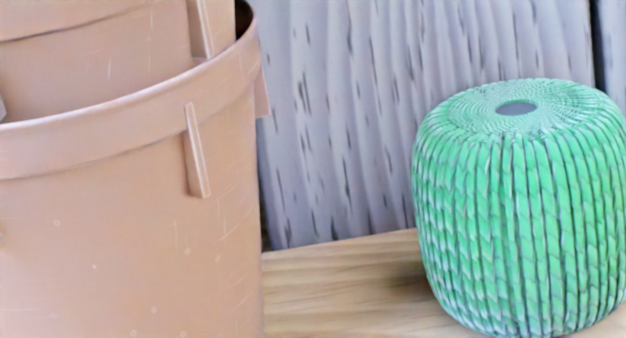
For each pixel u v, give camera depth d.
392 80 0.499
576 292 0.417
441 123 0.426
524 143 0.402
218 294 0.401
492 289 0.417
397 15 0.489
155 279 0.382
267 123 0.503
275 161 0.509
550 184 0.400
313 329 0.458
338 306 0.470
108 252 0.371
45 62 0.344
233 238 0.401
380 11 0.488
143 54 0.356
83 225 0.365
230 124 0.386
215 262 0.395
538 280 0.413
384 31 0.491
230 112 0.385
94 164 0.357
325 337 0.452
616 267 0.422
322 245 0.518
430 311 0.457
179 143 0.369
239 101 0.390
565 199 0.402
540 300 0.416
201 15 0.362
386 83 0.499
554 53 0.498
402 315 0.457
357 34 0.491
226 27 0.387
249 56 0.389
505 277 0.414
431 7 0.488
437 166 0.417
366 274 0.490
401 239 0.512
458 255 0.421
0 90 0.347
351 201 0.518
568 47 0.498
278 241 0.523
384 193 0.517
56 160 0.351
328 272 0.496
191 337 0.398
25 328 0.385
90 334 0.384
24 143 0.347
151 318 0.387
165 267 0.382
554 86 0.440
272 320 0.469
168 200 0.373
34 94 0.348
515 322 0.425
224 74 0.374
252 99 0.407
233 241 0.401
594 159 0.405
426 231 0.432
